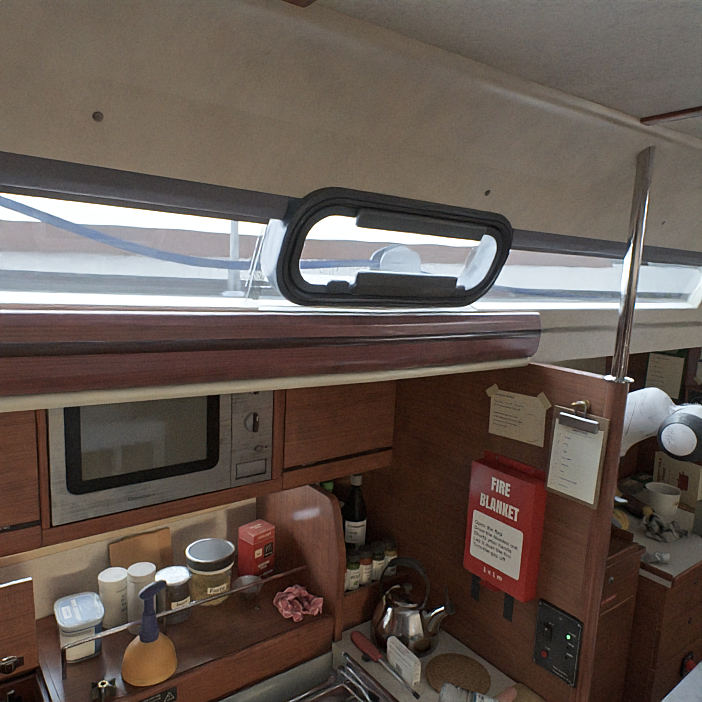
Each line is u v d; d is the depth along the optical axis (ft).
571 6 1.946
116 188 2.202
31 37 1.738
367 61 2.241
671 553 6.690
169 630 4.608
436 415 5.076
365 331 3.212
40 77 1.836
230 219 2.569
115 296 2.517
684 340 5.849
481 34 2.177
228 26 1.924
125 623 4.668
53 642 4.412
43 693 3.995
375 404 5.332
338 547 4.801
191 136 2.213
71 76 1.874
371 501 5.869
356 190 2.790
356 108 2.439
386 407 5.418
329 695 4.528
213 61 2.021
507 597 4.421
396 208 2.953
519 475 4.324
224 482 4.539
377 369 3.377
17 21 1.688
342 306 3.130
